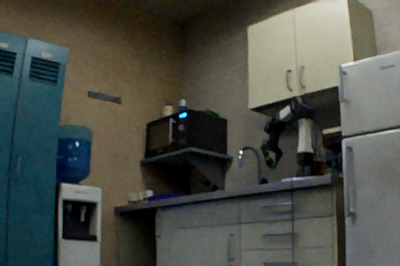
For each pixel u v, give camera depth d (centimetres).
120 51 358.2
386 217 206.1
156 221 308.6
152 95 380.3
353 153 219.7
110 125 348.6
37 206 252.0
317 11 275.6
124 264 344.3
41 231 252.7
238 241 265.6
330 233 227.2
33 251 247.7
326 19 270.8
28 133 249.9
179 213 300.3
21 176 245.4
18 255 240.3
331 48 267.4
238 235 265.9
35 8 300.1
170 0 366.9
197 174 382.3
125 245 346.5
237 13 368.5
